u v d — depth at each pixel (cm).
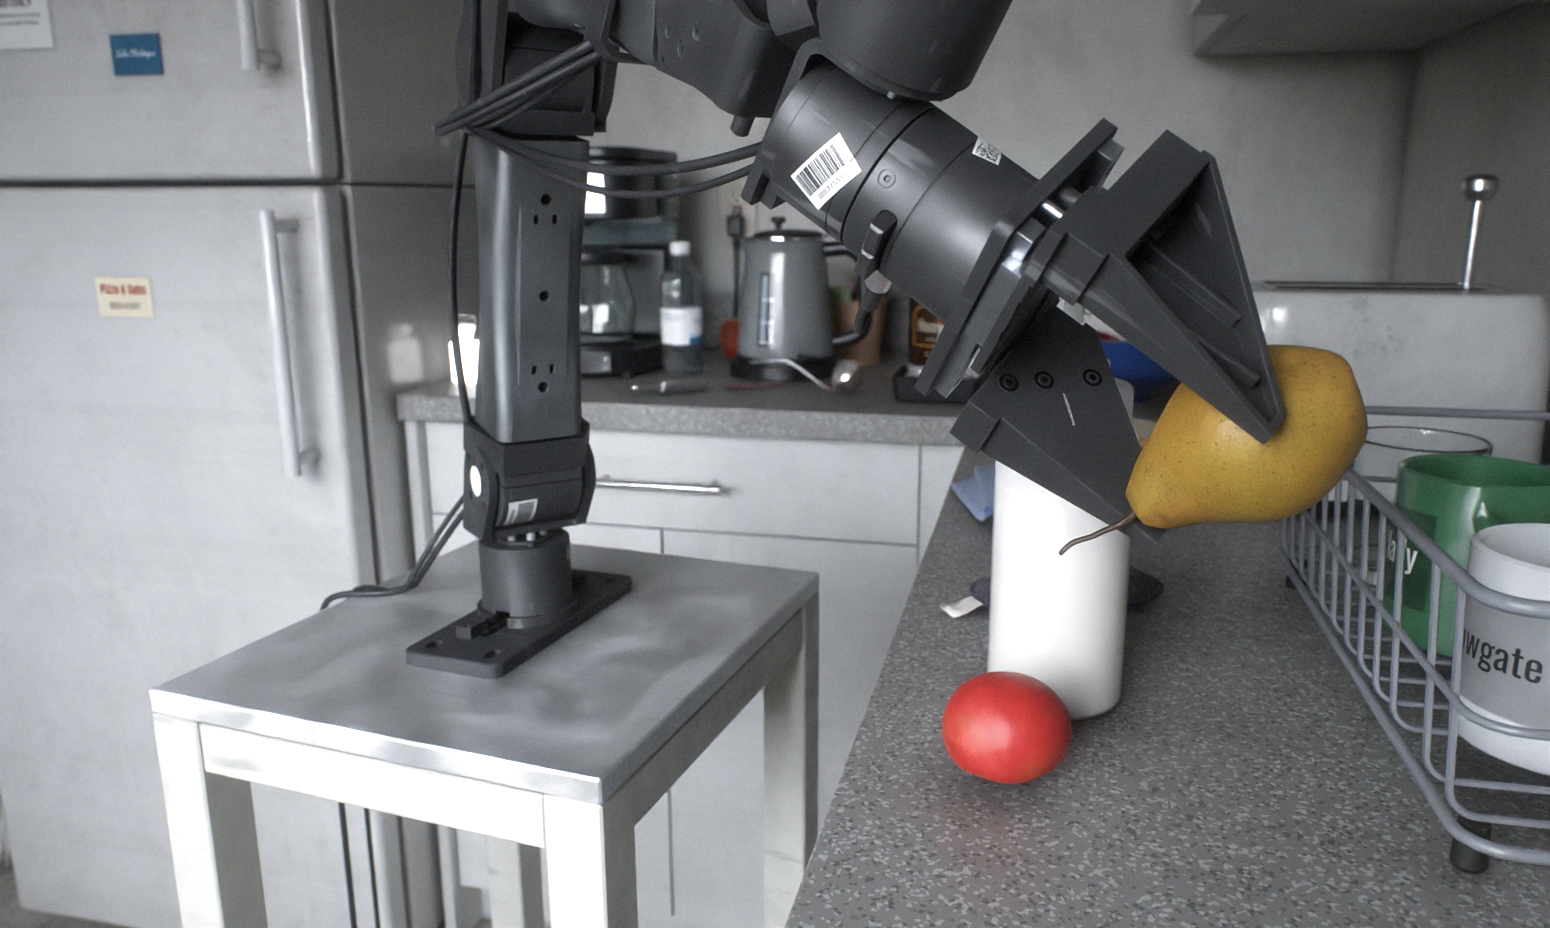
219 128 144.6
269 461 154.0
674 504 157.5
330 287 146.5
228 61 142.2
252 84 142.1
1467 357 90.5
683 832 169.0
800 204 43.0
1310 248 184.2
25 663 172.6
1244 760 54.5
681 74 46.8
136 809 173.9
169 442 157.2
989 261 37.4
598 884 61.1
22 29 148.0
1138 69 184.4
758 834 166.0
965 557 85.9
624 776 62.2
